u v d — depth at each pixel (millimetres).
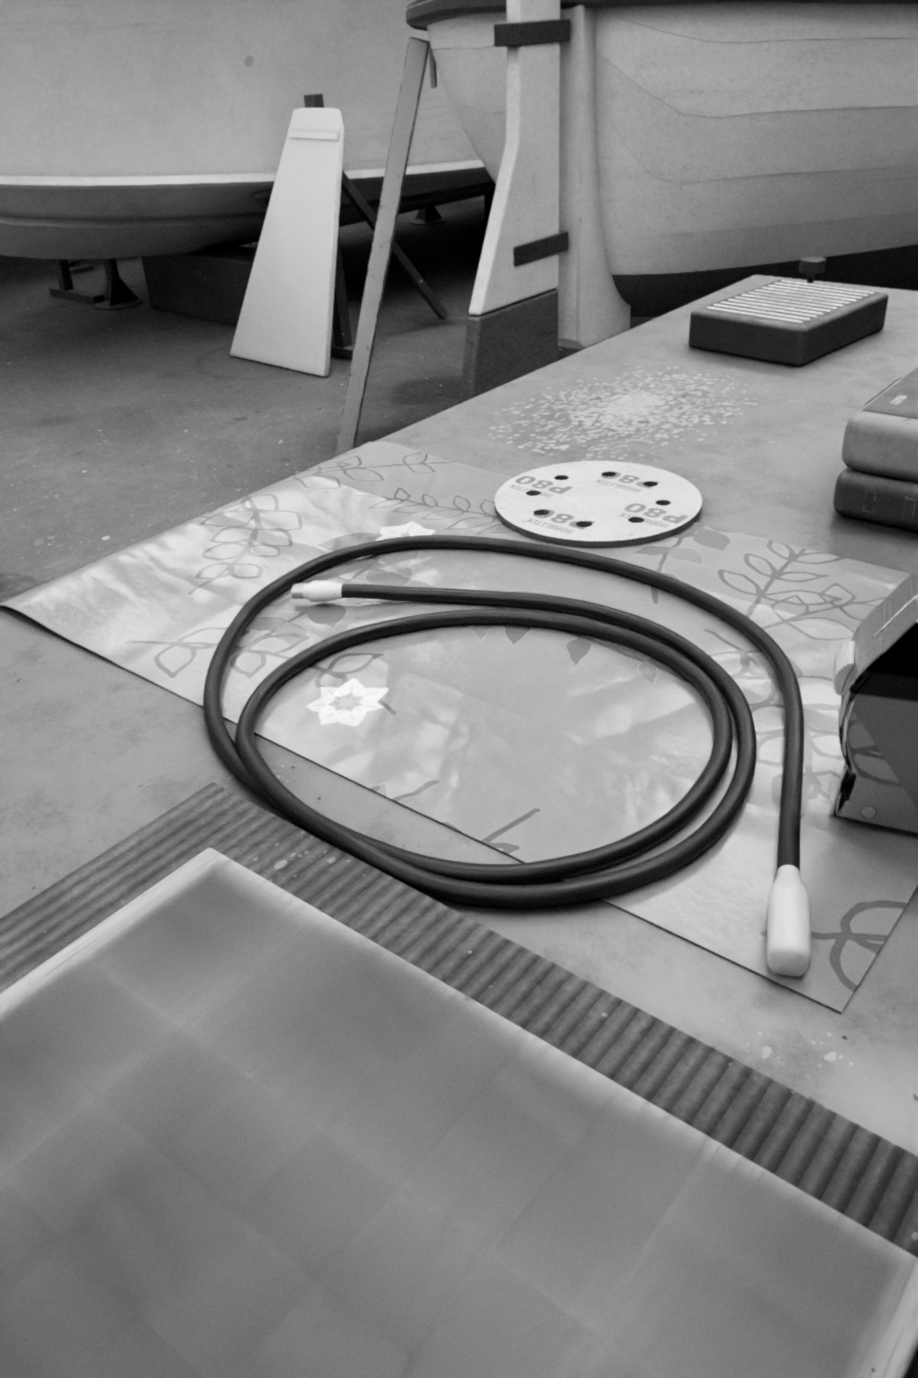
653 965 346
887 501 607
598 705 473
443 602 557
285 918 329
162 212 4153
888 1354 218
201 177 3924
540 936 359
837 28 1882
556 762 439
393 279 5494
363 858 382
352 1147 262
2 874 396
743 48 1919
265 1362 221
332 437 3491
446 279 5441
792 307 925
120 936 325
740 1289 229
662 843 394
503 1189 251
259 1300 231
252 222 4460
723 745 431
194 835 398
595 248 2203
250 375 4135
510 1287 232
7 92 3542
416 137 4332
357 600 566
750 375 872
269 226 4060
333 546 624
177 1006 301
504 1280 233
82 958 319
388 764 442
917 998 330
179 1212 249
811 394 825
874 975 338
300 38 3828
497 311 2055
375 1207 248
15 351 4593
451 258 5889
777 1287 229
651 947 352
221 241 4736
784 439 745
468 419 810
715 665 482
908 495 599
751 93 1961
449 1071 279
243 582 588
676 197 2115
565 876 377
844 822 399
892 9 1864
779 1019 325
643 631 517
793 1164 277
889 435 590
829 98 1958
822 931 354
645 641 504
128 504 3080
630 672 494
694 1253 236
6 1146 266
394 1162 258
